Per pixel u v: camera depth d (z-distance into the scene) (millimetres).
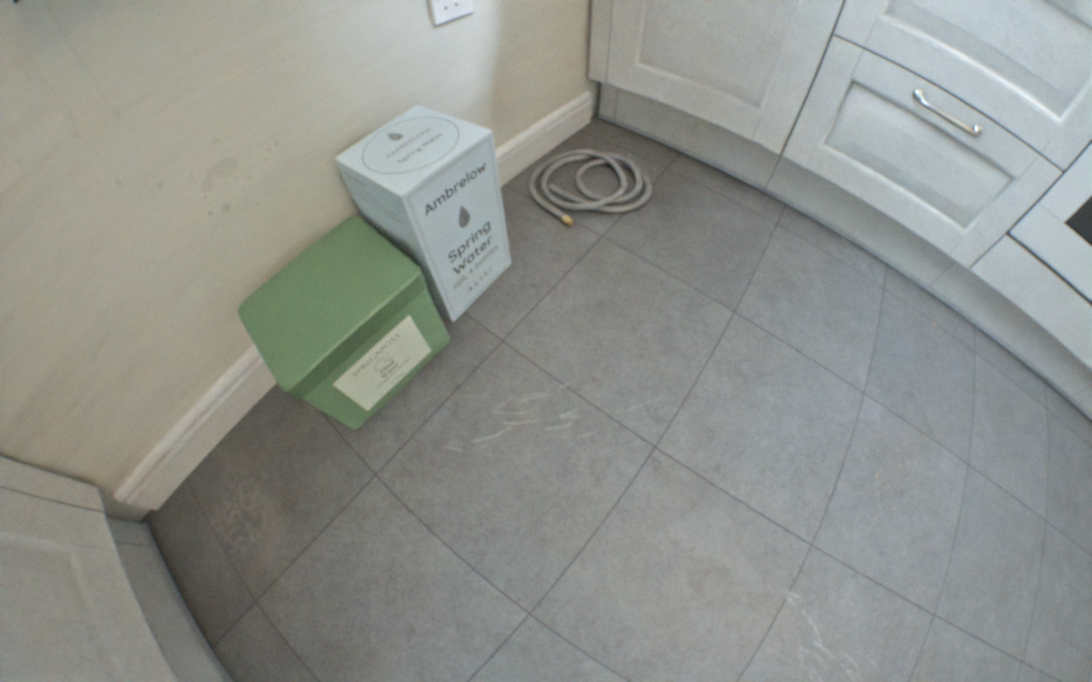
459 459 541
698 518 484
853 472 498
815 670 331
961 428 512
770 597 406
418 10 475
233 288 468
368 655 367
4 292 185
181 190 342
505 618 411
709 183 893
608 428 568
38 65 146
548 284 722
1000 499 416
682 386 604
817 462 515
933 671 281
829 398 576
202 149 342
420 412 582
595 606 420
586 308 691
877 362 609
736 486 507
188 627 328
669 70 767
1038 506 384
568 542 473
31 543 168
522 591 434
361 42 439
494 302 700
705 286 717
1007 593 314
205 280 422
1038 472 423
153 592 324
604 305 695
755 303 693
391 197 449
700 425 565
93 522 276
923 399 556
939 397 554
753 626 385
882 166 587
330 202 549
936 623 326
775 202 860
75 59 174
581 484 520
